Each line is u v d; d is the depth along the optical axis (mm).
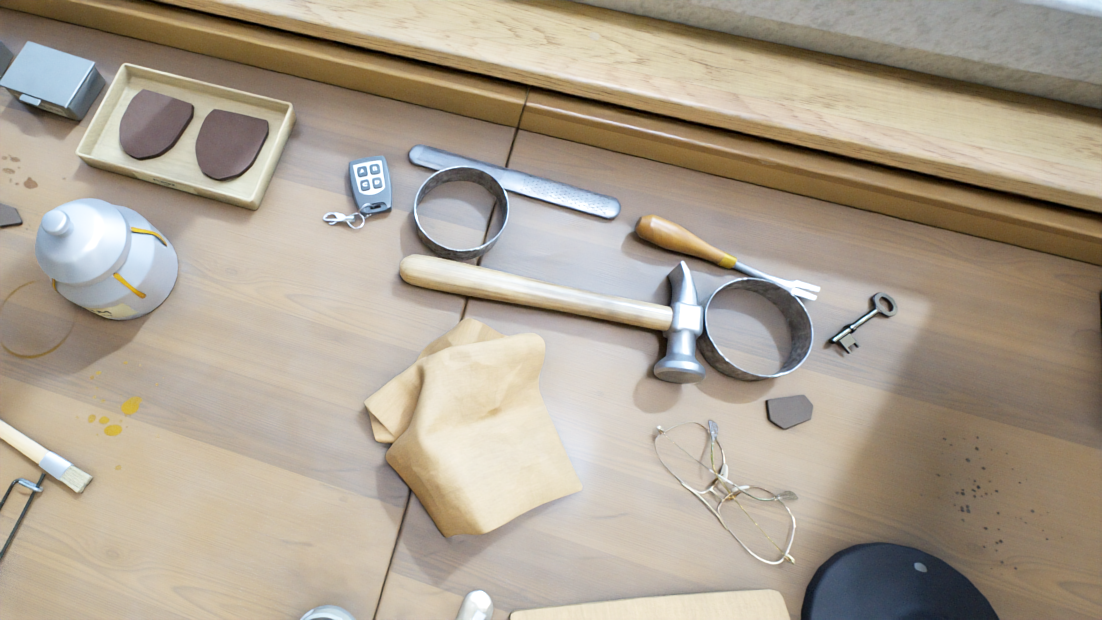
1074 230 456
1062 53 397
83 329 511
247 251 526
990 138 447
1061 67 406
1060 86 441
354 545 447
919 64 459
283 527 453
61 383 497
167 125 559
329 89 575
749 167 502
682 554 435
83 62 564
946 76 462
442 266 488
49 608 444
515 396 463
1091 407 453
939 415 456
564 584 432
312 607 435
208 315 509
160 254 486
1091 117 448
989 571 422
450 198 533
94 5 571
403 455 428
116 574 449
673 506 445
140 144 554
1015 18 385
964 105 457
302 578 442
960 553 426
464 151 547
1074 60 399
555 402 473
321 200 538
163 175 550
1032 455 444
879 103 461
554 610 423
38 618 442
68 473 466
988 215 469
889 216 508
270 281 516
